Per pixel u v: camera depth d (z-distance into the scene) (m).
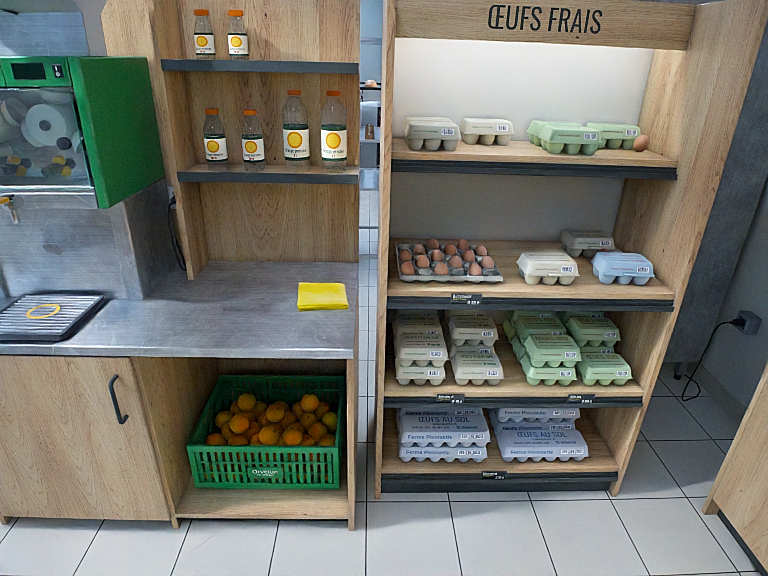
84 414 1.354
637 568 1.505
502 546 1.572
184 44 1.488
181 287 1.587
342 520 1.647
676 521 1.666
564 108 1.598
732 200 1.998
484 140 1.526
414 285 1.415
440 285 1.420
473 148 1.470
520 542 1.587
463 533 1.614
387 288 1.392
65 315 1.356
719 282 2.164
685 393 2.336
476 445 1.700
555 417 1.788
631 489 1.795
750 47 1.121
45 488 1.477
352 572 1.479
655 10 1.317
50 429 1.375
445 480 1.695
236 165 1.633
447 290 1.391
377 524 1.639
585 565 1.514
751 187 1.975
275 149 1.634
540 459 1.721
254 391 1.958
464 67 1.538
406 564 1.508
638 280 1.449
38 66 1.124
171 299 1.508
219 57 1.507
